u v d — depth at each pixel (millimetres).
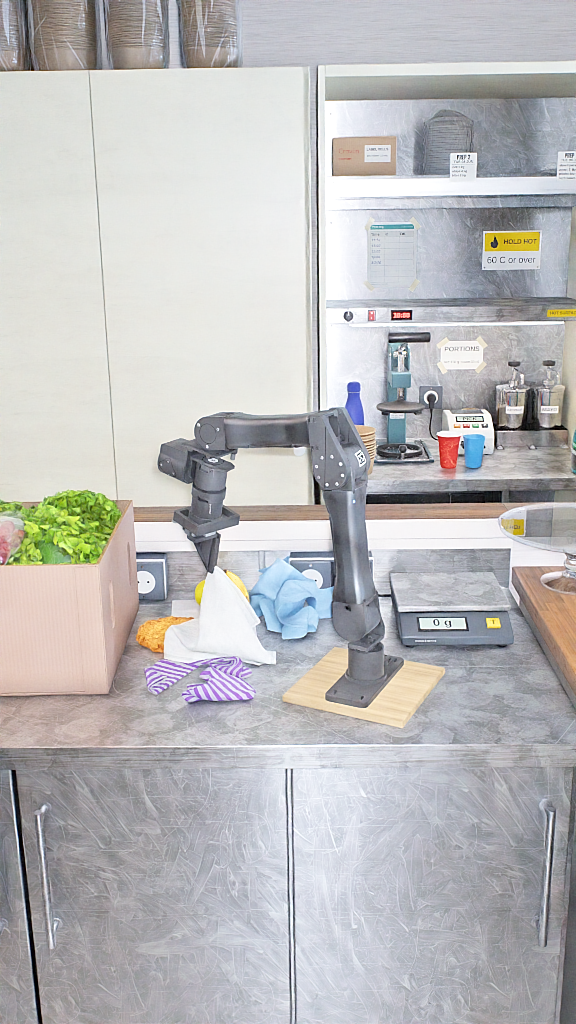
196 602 2068
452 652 1814
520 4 3182
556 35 3207
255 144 2756
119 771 1542
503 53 3224
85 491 1916
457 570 2114
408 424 3566
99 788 1551
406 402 3253
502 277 3416
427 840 1571
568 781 1538
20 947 1638
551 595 1944
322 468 1565
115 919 1620
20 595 1620
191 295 2874
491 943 1625
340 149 3080
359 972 1644
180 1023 1678
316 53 3230
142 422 2982
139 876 1596
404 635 1823
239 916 1615
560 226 3366
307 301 2875
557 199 3043
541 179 3011
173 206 2805
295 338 2906
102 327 2903
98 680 1663
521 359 3495
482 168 3316
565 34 3206
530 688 1671
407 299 3409
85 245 2838
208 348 2917
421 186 3014
